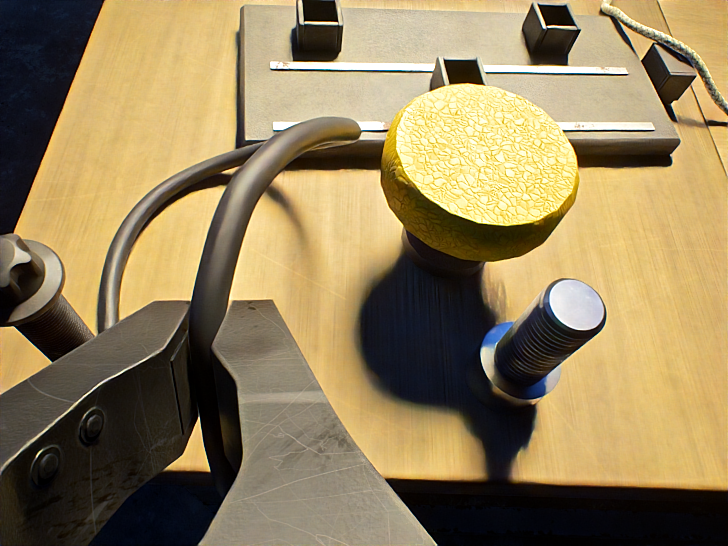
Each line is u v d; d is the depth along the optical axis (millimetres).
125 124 259
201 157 254
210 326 112
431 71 281
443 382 214
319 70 273
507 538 1010
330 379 209
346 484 71
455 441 203
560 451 205
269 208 244
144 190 242
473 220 176
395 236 245
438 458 199
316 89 267
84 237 227
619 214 265
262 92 262
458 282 237
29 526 80
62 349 179
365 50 285
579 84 290
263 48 277
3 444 78
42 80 1424
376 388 209
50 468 82
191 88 274
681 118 304
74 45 1498
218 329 113
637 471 205
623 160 283
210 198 243
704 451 212
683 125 301
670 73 287
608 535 853
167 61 282
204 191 245
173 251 229
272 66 270
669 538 863
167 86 273
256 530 65
